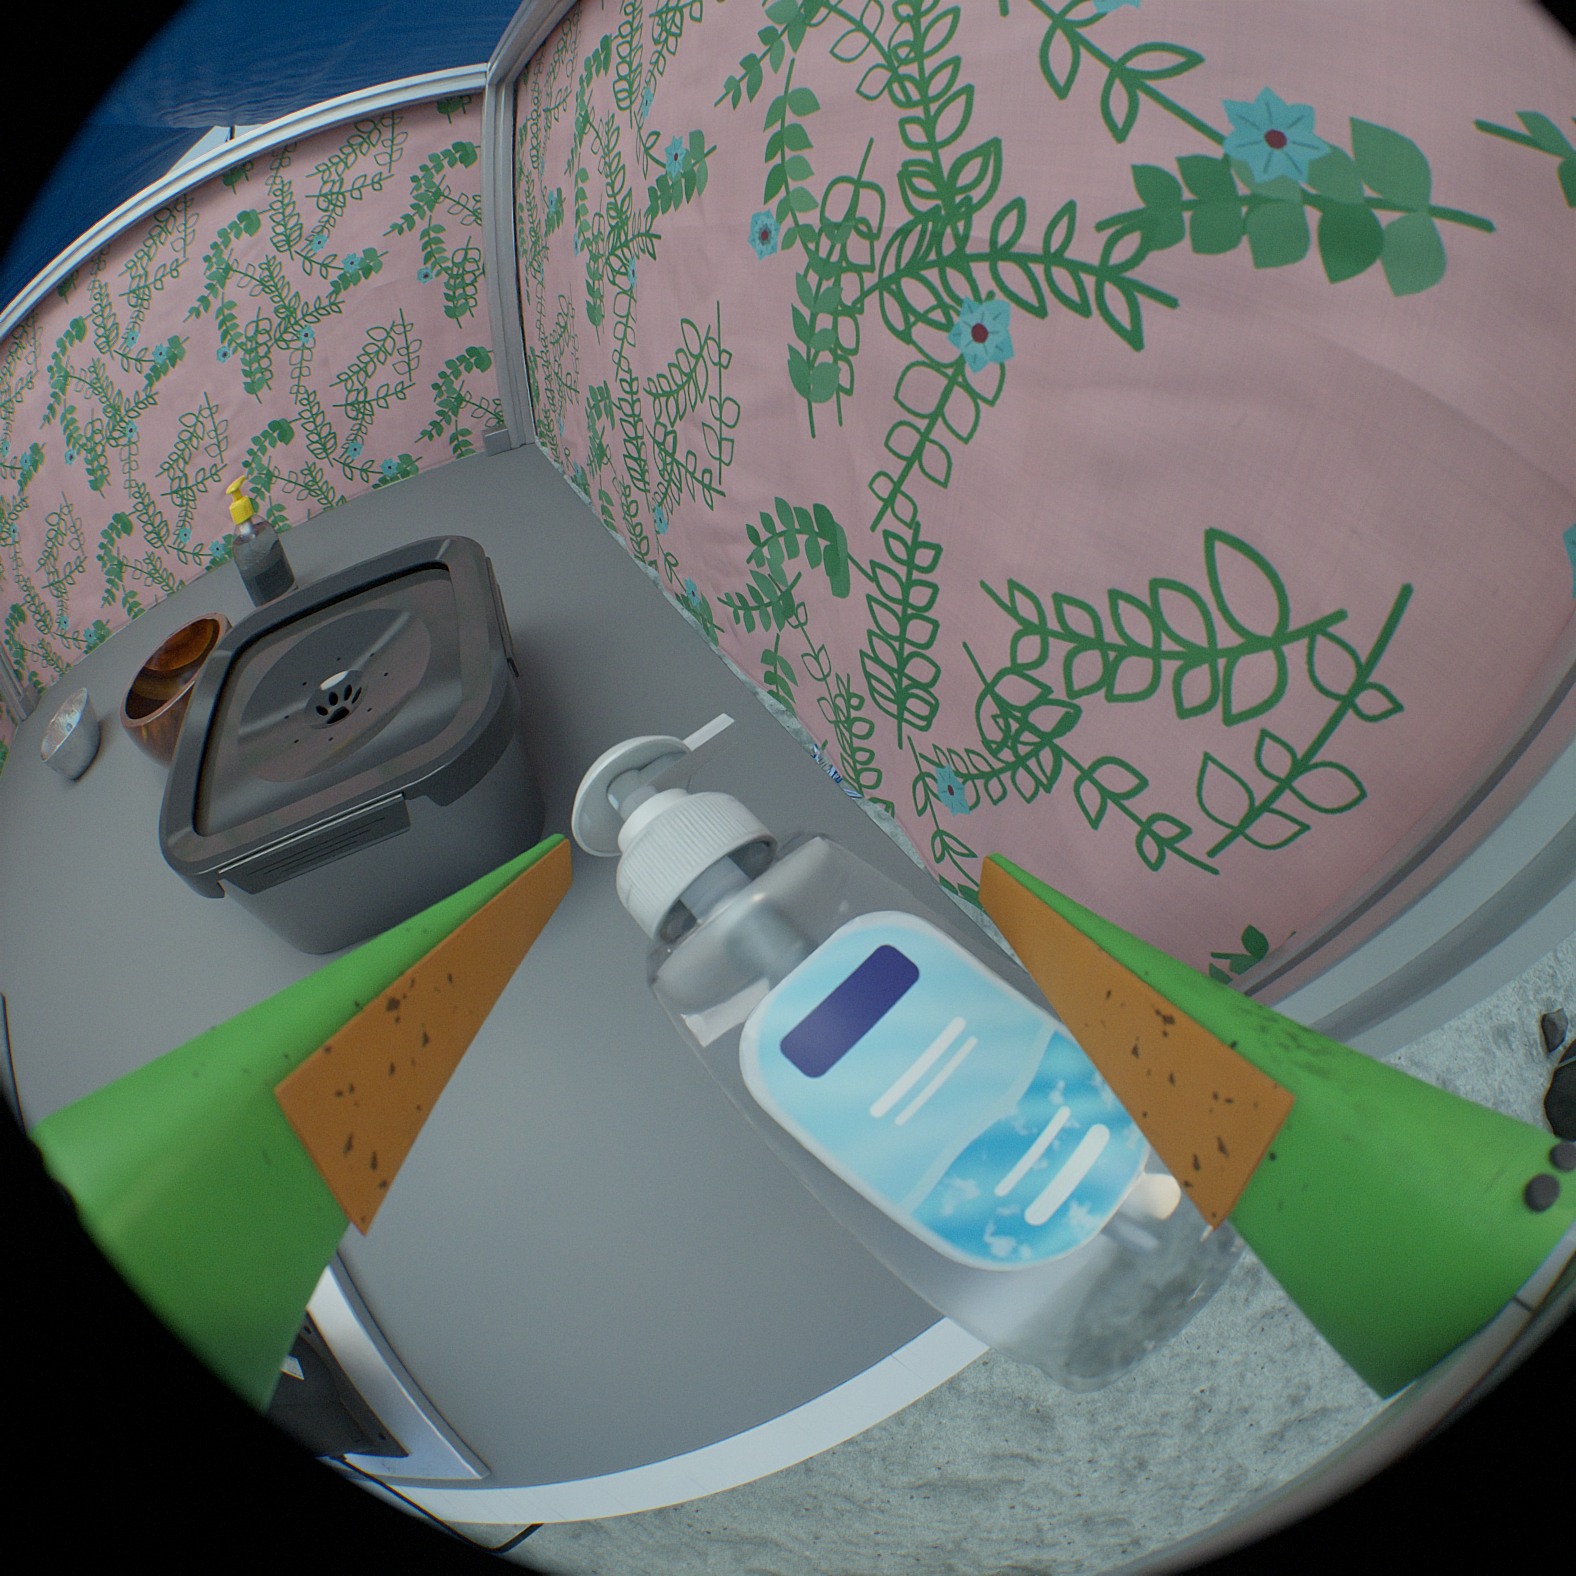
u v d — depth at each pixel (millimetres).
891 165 164
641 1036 248
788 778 380
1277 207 88
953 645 254
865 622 292
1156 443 146
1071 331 148
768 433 301
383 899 242
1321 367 101
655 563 540
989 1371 451
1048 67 106
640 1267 158
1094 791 218
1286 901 160
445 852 254
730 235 248
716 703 424
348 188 387
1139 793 199
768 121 193
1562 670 61
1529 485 67
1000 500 202
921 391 206
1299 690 137
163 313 265
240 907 230
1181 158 96
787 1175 204
